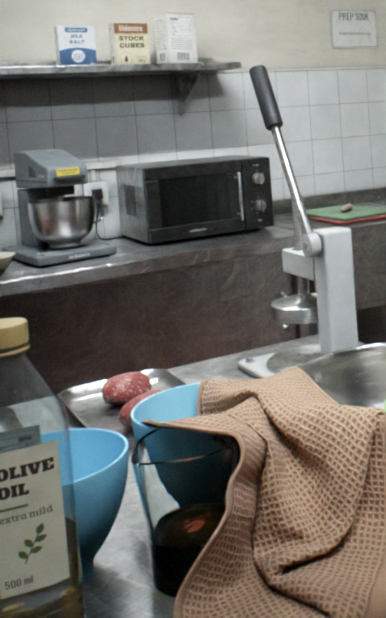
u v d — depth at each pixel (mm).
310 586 696
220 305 2724
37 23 2904
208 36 3258
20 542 595
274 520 768
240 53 3335
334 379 1034
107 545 820
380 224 2979
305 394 918
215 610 695
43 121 2916
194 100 3224
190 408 944
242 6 3336
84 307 2481
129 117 3085
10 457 591
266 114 1273
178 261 2582
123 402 1195
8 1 2851
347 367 1049
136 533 840
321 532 778
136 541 824
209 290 2702
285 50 3447
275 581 713
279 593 715
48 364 2427
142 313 2580
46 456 603
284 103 3443
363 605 685
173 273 2633
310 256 1200
